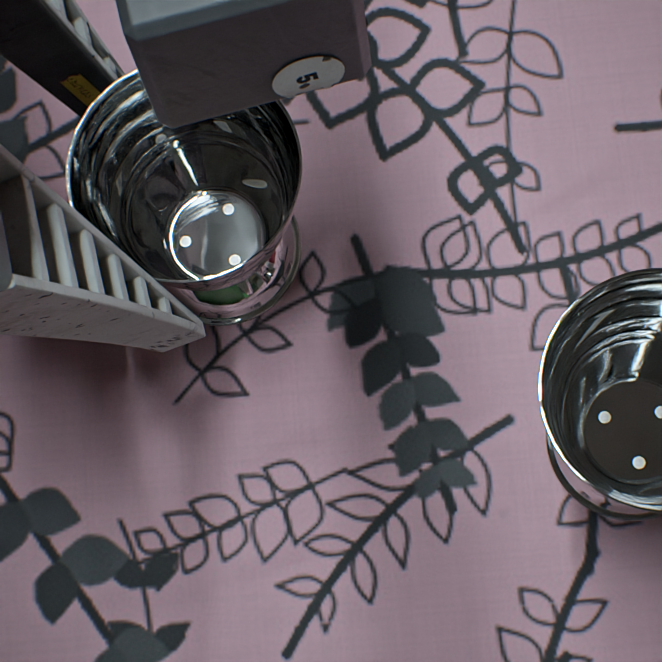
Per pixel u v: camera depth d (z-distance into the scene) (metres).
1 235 0.263
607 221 0.417
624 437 0.392
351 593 0.399
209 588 0.402
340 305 0.417
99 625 0.401
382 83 0.431
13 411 0.416
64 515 0.408
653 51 0.428
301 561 0.402
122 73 0.377
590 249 0.416
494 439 0.406
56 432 0.414
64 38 0.346
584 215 0.418
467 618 0.396
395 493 0.404
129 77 0.365
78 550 0.406
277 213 0.398
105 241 0.318
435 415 0.408
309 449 0.408
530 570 0.398
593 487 0.335
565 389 0.375
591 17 0.431
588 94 0.426
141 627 0.400
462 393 0.409
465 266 0.417
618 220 0.417
